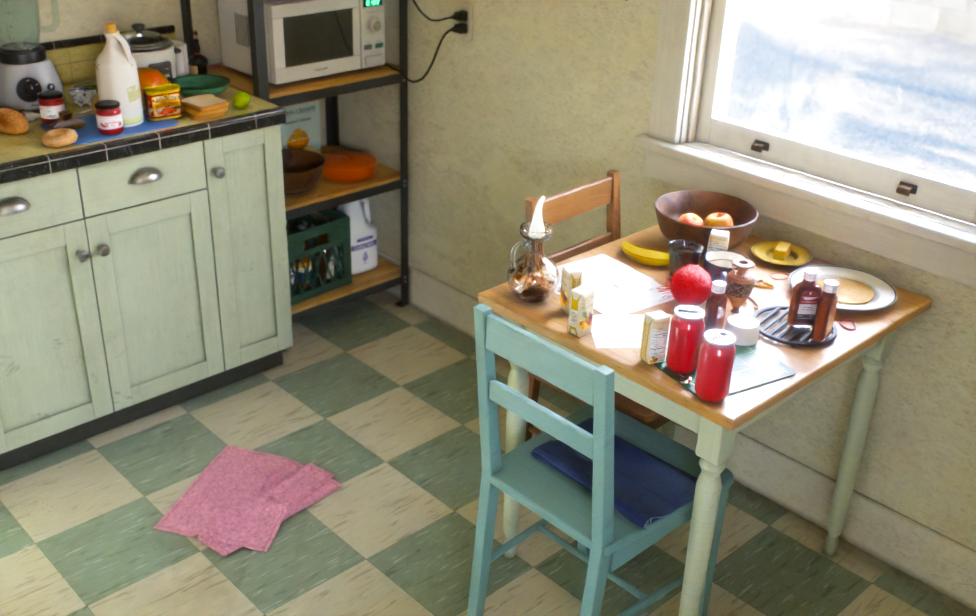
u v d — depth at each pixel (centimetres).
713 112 281.4
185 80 318.8
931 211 244.1
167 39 317.4
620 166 303.9
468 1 330.4
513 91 327.4
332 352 365.3
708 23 272.8
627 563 270.9
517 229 344.9
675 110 281.1
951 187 238.9
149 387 314.4
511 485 224.3
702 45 274.4
